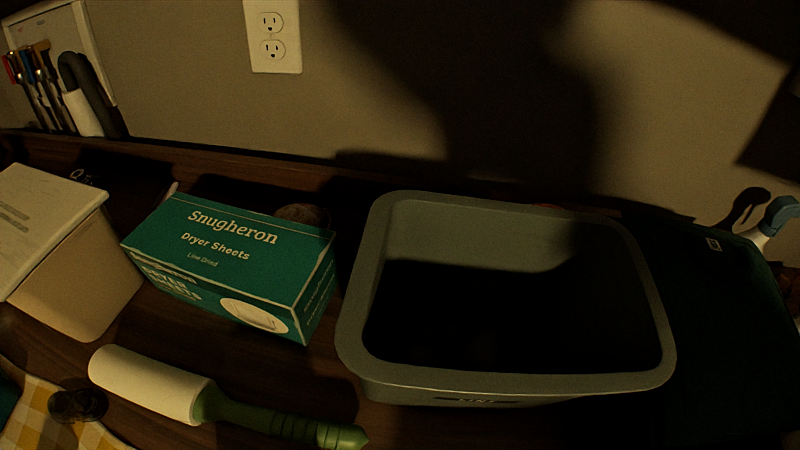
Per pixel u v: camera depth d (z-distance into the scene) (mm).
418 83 375
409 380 111
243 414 196
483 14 296
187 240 259
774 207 249
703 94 264
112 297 273
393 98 397
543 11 274
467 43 324
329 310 309
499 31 305
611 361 141
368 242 169
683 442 98
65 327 218
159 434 195
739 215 351
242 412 197
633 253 158
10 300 166
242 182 439
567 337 196
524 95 350
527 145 396
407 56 353
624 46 269
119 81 467
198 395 199
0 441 137
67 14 375
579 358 172
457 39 324
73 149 488
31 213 216
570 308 206
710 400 112
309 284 235
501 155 418
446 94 376
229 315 280
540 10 275
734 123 266
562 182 421
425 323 293
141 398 190
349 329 129
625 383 98
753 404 94
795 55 161
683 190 365
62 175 485
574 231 188
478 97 368
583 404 197
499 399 155
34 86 513
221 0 341
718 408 104
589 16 261
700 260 207
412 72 366
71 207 224
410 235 219
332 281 305
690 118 292
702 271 204
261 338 282
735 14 178
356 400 236
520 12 283
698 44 227
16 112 601
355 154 476
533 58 315
